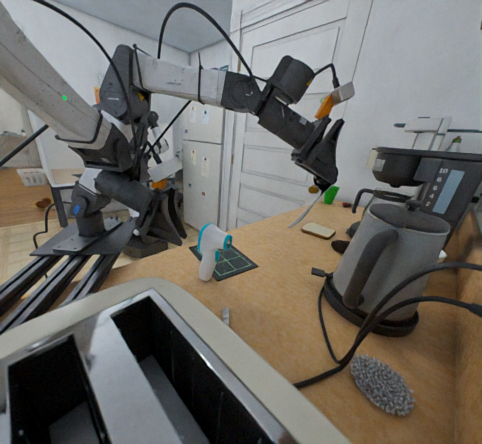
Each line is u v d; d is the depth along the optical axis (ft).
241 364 0.440
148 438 0.321
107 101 1.327
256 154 5.739
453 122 2.990
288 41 4.475
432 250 1.089
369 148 3.791
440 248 1.106
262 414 0.360
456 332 1.322
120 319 0.557
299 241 2.397
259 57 5.054
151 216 1.308
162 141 6.673
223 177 6.834
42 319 0.505
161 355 0.649
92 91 8.574
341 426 0.843
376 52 3.444
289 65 1.205
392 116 3.465
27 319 1.095
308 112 4.473
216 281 1.625
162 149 6.830
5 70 0.704
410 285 1.161
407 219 1.118
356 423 0.856
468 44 2.752
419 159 1.988
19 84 0.755
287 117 1.282
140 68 1.270
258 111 1.353
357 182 4.049
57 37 7.433
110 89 1.298
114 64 1.138
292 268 1.873
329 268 1.919
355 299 1.139
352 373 1.019
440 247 1.101
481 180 1.682
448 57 2.899
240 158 6.188
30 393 0.451
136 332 0.611
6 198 11.240
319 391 0.956
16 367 0.415
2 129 17.524
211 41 9.176
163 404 0.550
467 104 2.863
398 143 3.481
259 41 4.949
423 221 1.103
